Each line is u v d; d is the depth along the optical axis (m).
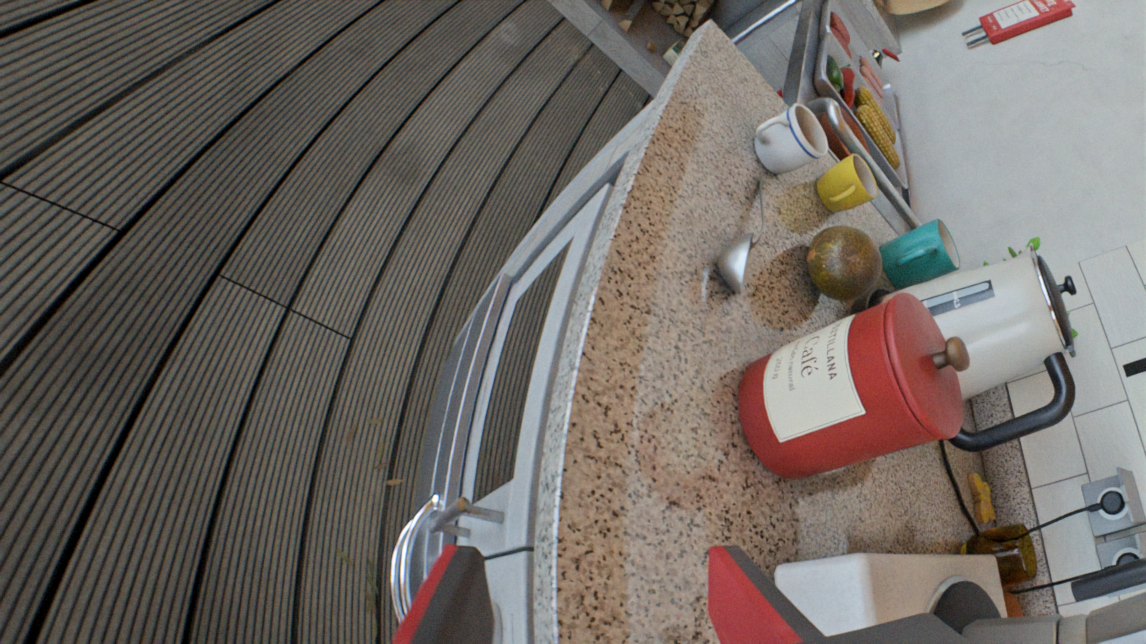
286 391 0.238
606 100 1.128
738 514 0.272
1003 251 0.972
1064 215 0.947
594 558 0.170
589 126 1.057
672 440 0.241
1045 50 1.179
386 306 0.460
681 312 0.274
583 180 0.435
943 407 0.301
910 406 0.271
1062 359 0.497
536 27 0.820
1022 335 0.474
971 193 1.066
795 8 1.306
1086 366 0.810
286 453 0.226
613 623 0.166
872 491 0.439
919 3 1.385
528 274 0.396
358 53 0.297
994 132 1.117
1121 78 1.034
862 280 0.423
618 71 1.185
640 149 0.270
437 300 0.596
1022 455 0.797
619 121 1.183
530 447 0.244
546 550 0.155
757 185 0.399
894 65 1.440
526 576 0.207
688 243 0.295
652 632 0.184
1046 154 1.026
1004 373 0.506
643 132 0.286
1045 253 0.932
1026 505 0.755
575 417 0.184
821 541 0.341
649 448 0.223
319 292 0.309
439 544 0.282
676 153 0.298
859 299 0.526
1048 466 0.776
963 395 0.524
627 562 0.187
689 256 0.293
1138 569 0.262
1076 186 0.962
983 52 1.279
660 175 0.278
